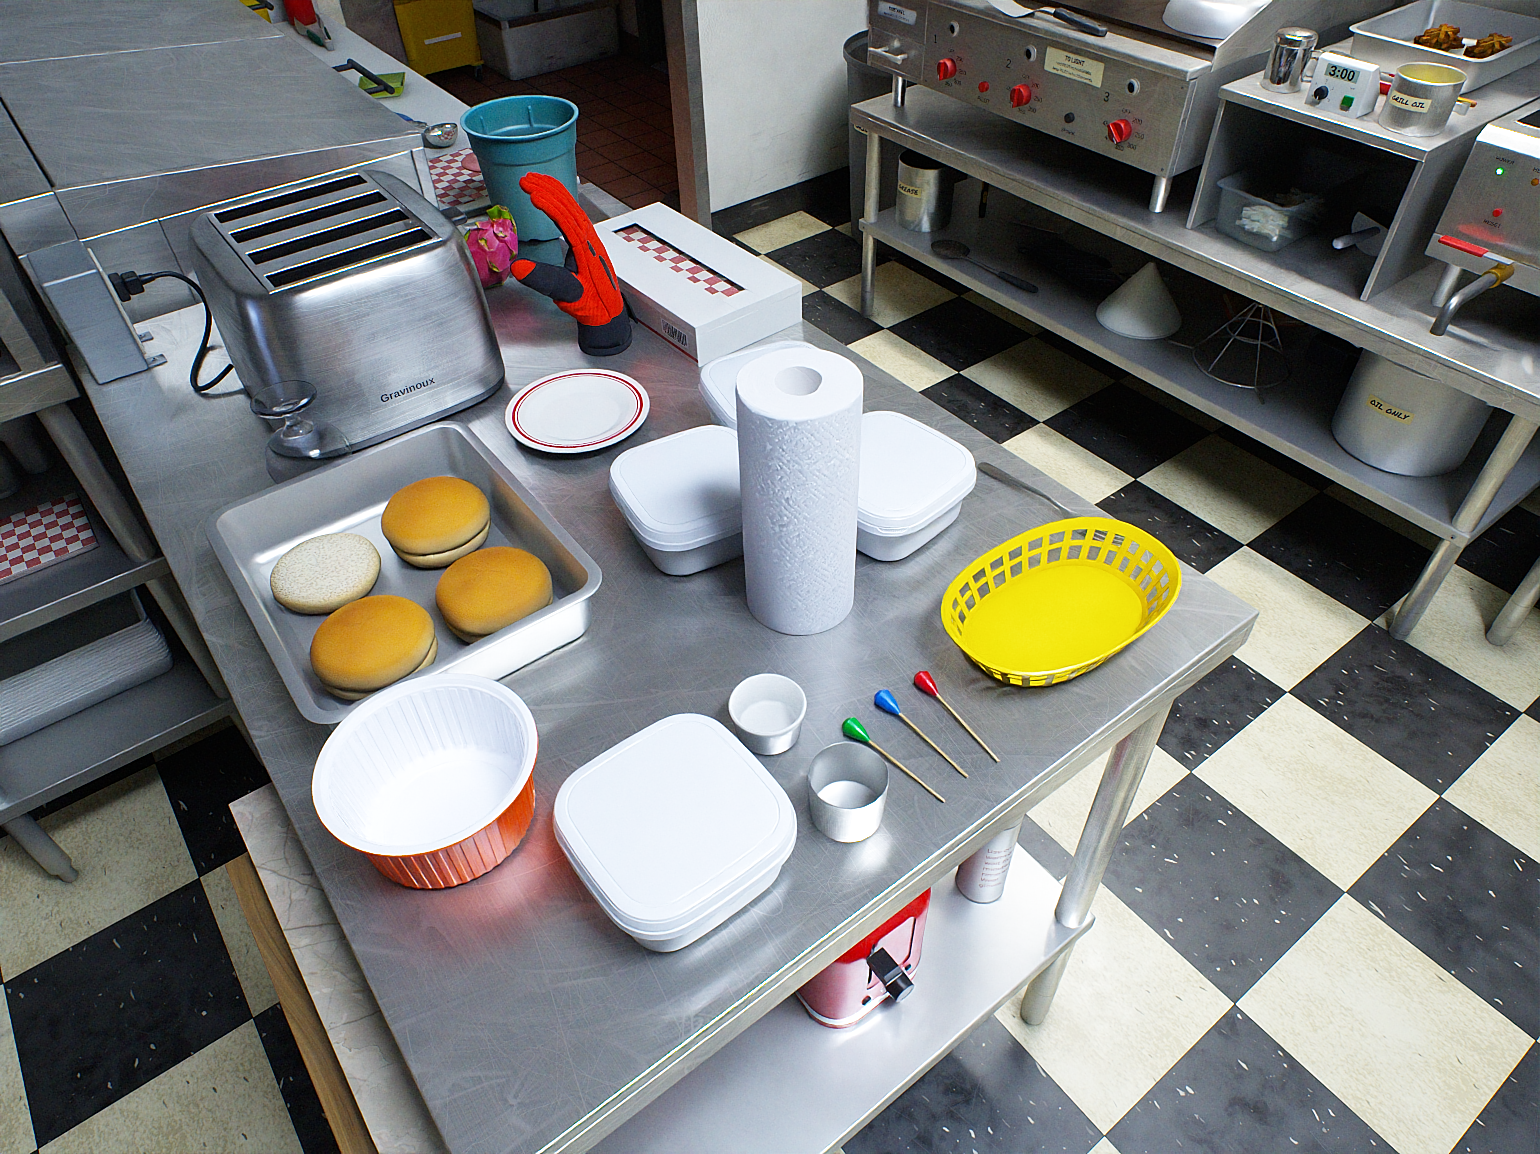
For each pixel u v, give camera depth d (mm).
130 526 1470
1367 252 1996
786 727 795
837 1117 1160
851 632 914
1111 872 1721
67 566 1506
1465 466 2006
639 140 4085
